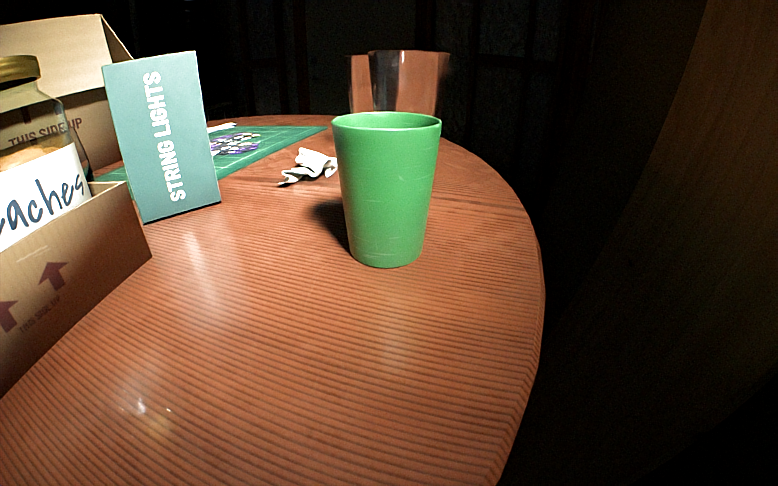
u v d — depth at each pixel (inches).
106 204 7.57
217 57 109.68
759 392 7.83
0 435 3.66
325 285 8.53
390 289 8.41
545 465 18.89
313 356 6.46
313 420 5.19
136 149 10.20
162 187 11.40
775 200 7.66
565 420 19.02
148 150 10.50
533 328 7.08
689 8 15.65
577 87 70.62
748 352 7.59
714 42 11.55
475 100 94.52
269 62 103.42
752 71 8.94
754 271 8.22
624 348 15.66
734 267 9.31
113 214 7.86
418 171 7.73
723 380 8.32
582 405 17.77
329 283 8.61
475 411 5.33
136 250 8.87
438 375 6.06
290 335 6.95
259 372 6.03
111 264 7.90
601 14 49.45
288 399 5.54
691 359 10.38
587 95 37.80
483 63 85.59
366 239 8.74
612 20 30.80
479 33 84.12
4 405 4.23
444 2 82.26
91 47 16.45
